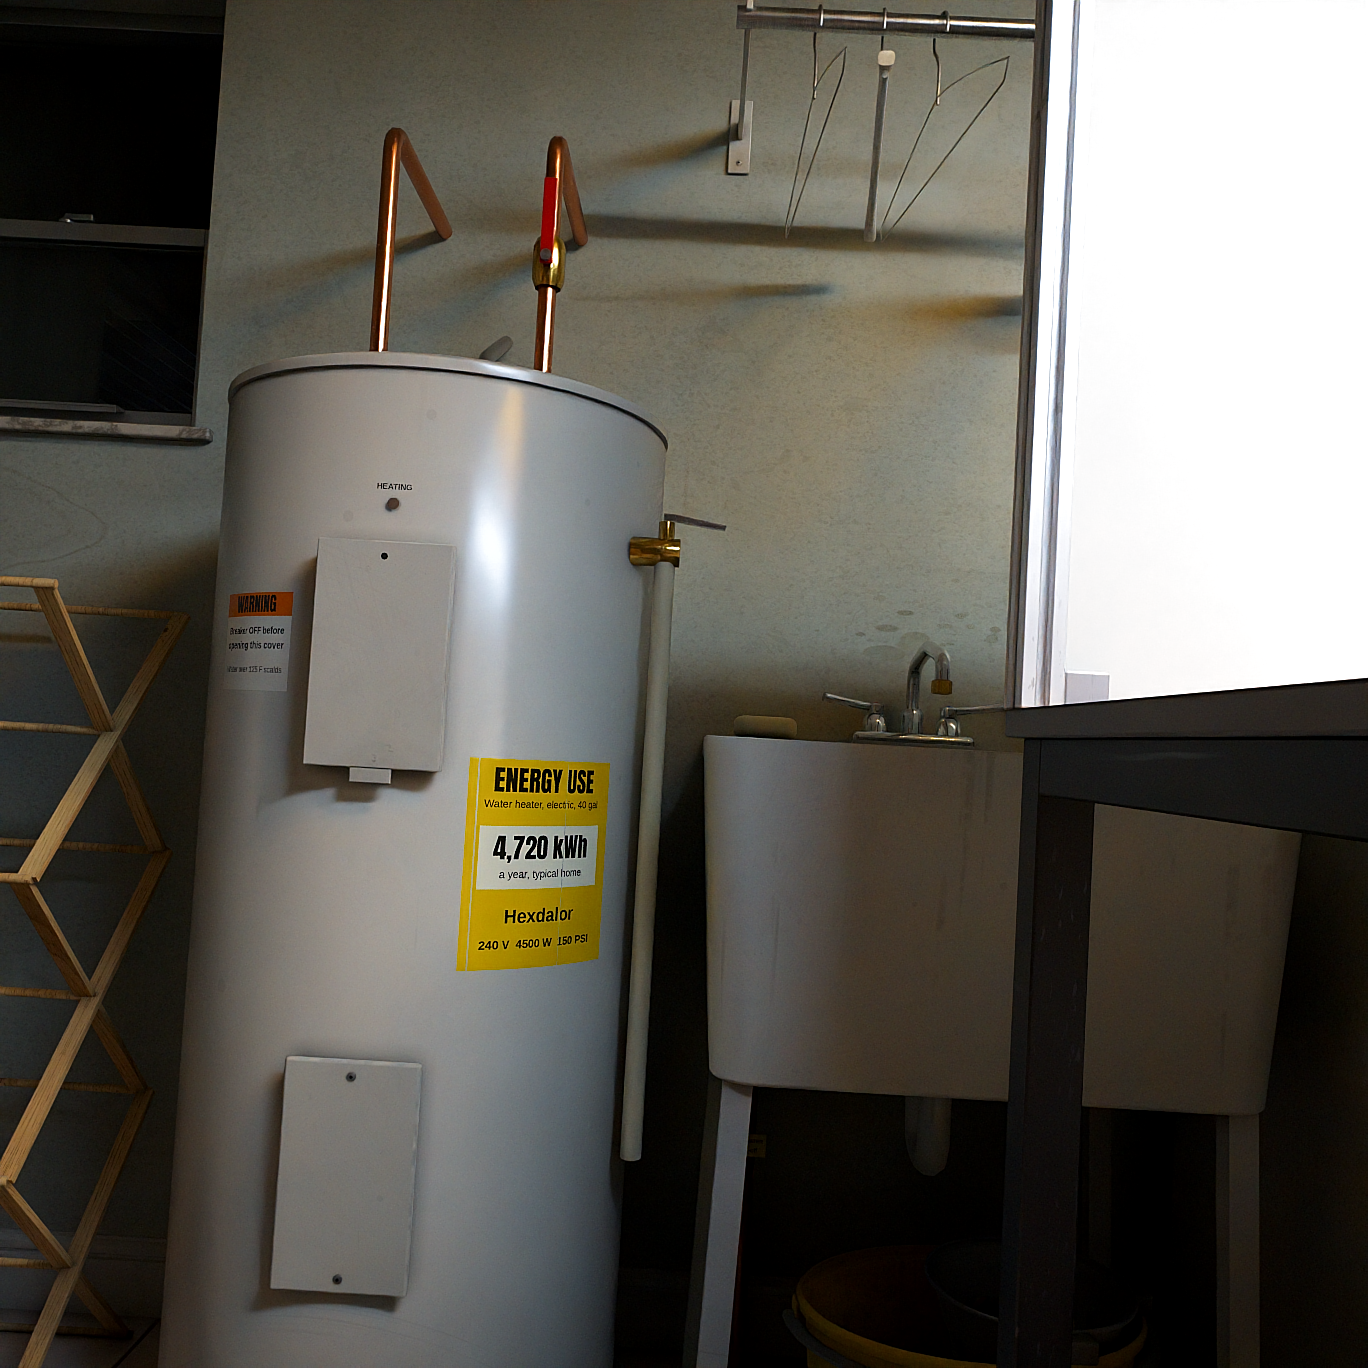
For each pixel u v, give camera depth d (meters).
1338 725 0.410
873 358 1.733
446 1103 1.159
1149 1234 1.676
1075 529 0.813
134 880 1.712
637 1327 1.664
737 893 1.116
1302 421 0.819
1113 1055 1.112
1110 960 1.110
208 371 1.742
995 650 1.713
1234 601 0.813
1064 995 0.753
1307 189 0.826
